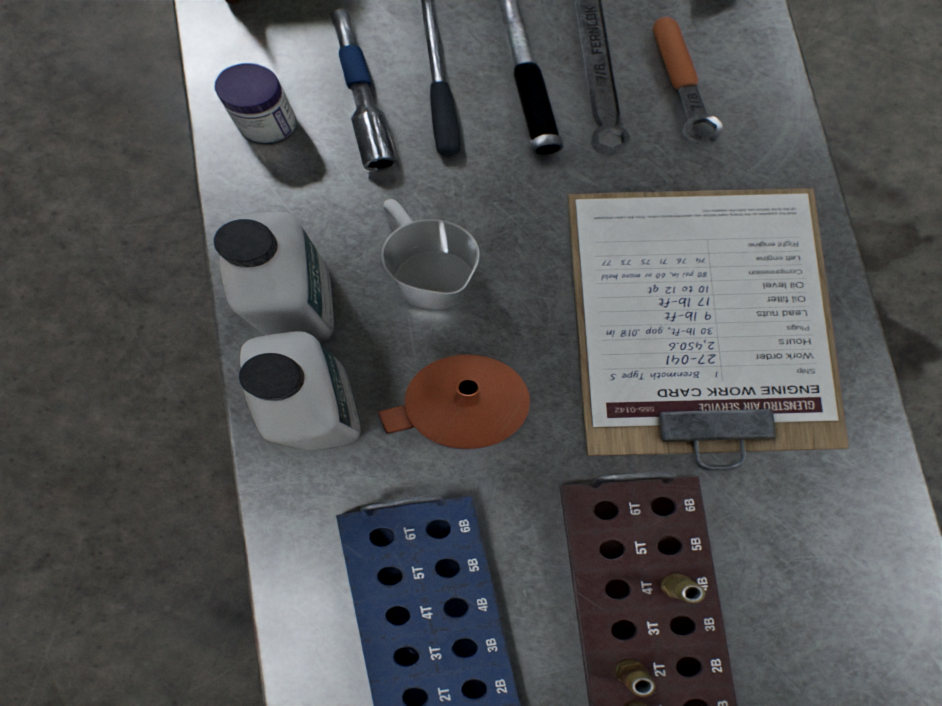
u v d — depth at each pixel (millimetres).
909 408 1786
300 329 792
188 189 1882
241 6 952
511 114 926
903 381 1797
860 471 849
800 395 859
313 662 811
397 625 815
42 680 1674
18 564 1718
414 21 949
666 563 799
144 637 1690
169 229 1863
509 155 916
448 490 844
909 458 851
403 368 869
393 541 803
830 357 869
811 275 884
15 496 1746
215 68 937
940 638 817
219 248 659
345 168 913
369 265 891
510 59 939
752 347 869
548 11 951
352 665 811
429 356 872
